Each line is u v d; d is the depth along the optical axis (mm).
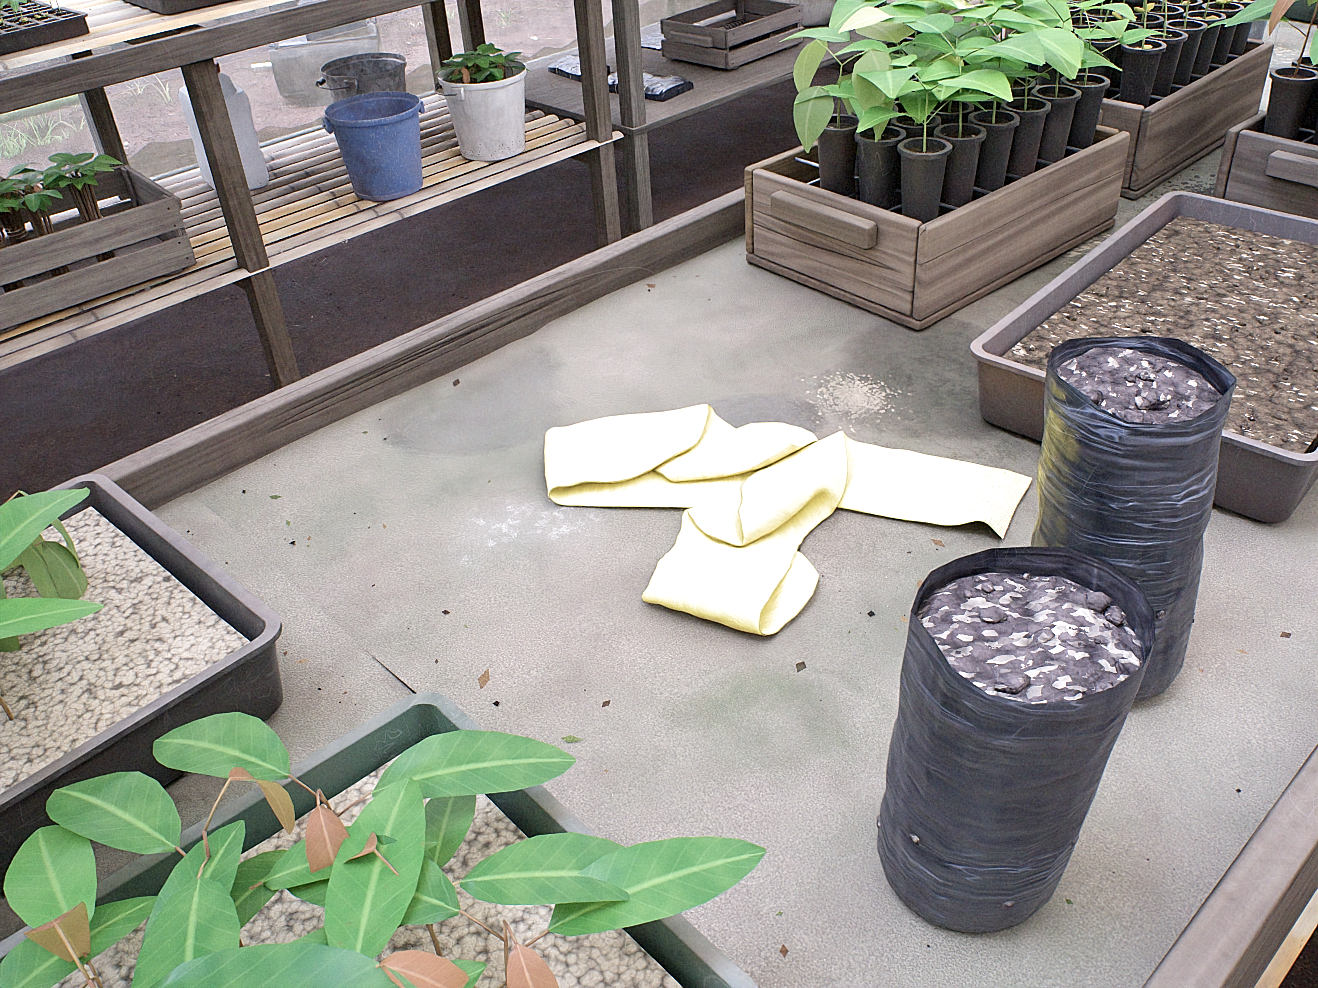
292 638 707
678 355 970
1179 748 603
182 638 641
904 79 869
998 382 823
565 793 598
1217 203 1015
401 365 935
